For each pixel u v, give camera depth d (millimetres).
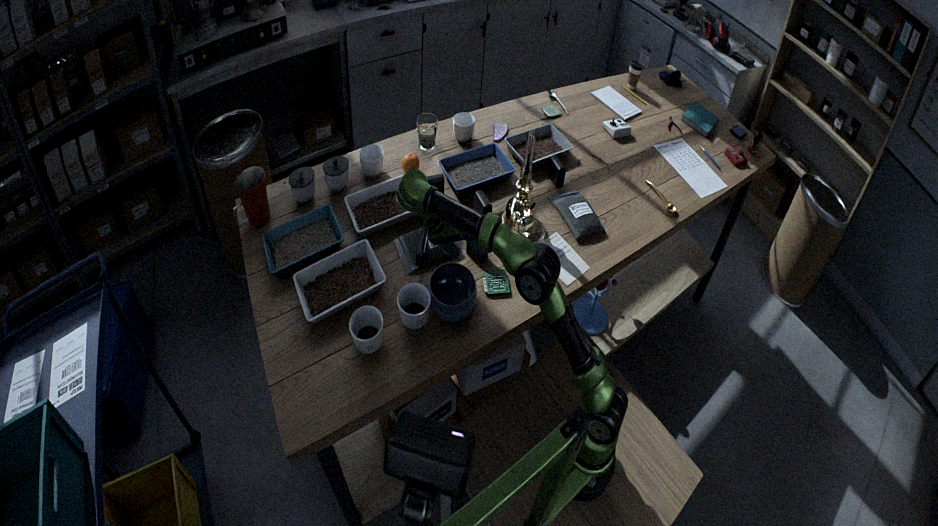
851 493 1778
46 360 763
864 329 2579
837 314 2640
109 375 1396
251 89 2610
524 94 3394
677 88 2152
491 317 1116
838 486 1810
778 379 2241
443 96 2953
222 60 1920
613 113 1850
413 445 420
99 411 735
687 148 1767
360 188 1358
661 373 2209
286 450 832
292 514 1566
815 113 2474
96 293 931
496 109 1736
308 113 2658
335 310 1048
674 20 3042
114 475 1265
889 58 1805
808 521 1700
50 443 539
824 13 2340
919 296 2133
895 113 2049
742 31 3035
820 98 2576
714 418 2061
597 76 3787
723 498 1793
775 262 2643
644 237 1373
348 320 1056
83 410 726
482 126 1646
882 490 1772
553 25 3173
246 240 1169
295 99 2870
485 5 2742
